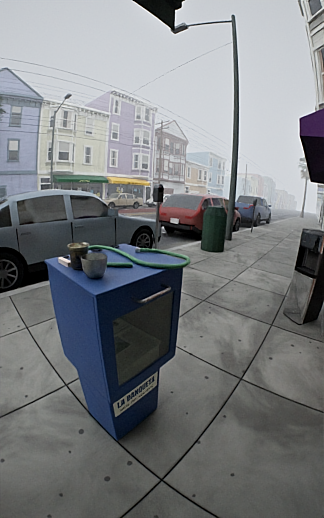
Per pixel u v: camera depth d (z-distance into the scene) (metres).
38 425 0.873
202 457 0.800
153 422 1.021
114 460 0.764
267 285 3.075
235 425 0.984
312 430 0.843
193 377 1.391
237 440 0.883
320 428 0.839
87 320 0.604
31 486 0.523
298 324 2.005
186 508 0.533
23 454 0.673
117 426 0.848
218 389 1.274
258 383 1.298
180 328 1.997
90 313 0.577
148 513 0.508
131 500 0.565
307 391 1.150
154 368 0.845
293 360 1.490
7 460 0.606
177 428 0.985
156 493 0.608
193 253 4.681
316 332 1.840
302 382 1.242
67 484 0.588
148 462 0.772
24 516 0.368
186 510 0.523
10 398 0.994
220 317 2.203
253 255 4.783
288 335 1.839
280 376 1.338
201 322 2.107
